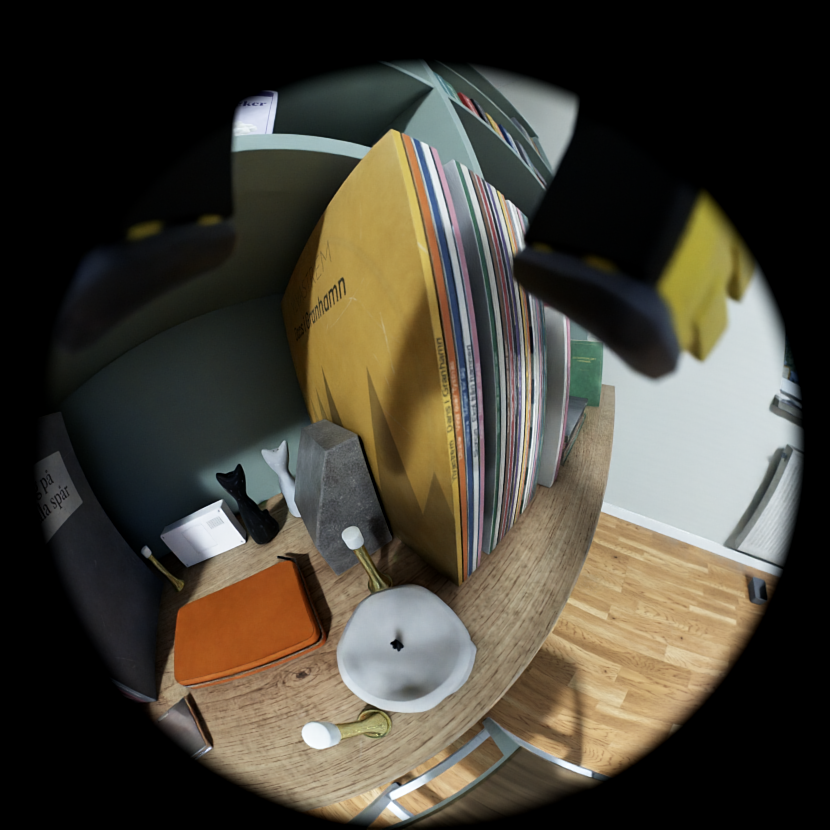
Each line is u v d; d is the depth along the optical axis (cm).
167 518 19.5
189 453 22.1
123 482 12.7
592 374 43.5
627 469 69.5
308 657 10.7
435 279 7.1
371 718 6.0
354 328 11.9
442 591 16.2
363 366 12.9
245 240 9.6
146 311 8.1
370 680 6.1
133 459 14.3
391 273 7.7
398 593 10.1
